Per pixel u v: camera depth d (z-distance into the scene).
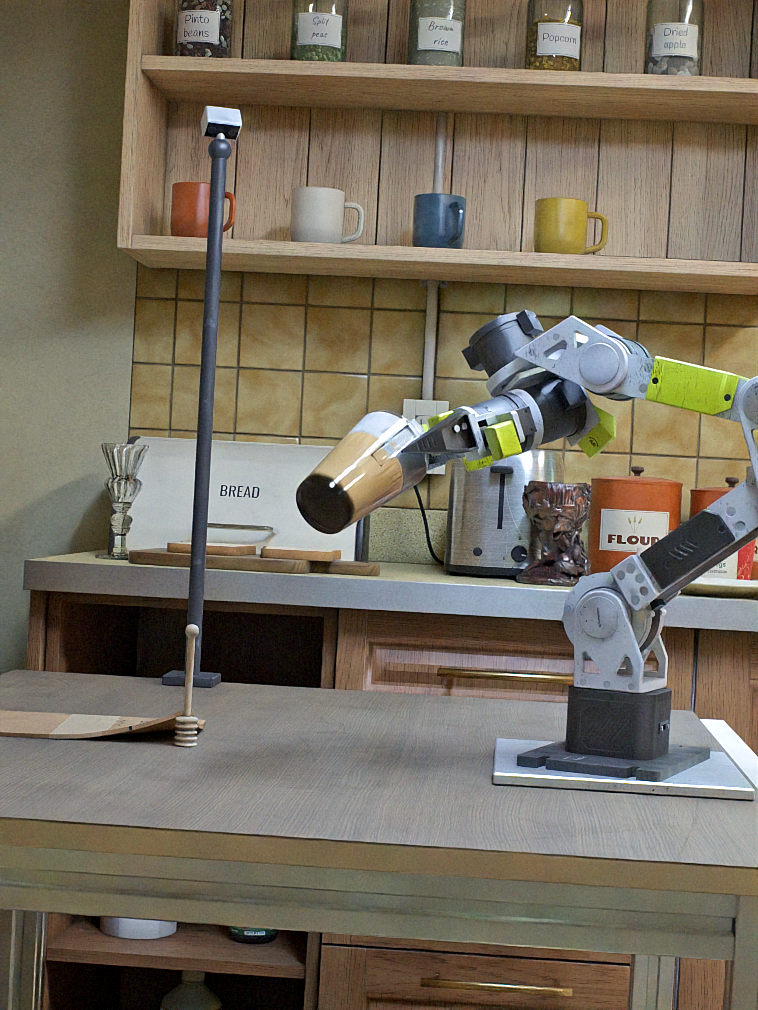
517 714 2.001
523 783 1.501
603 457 2.970
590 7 2.953
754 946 1.225
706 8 2.941
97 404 3.024
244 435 3.010
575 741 1.577
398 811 1.356
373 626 2.412
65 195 3.025
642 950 1.230
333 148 2.982
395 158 2.975
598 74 2.721
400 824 1.304
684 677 2.386
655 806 1.439
